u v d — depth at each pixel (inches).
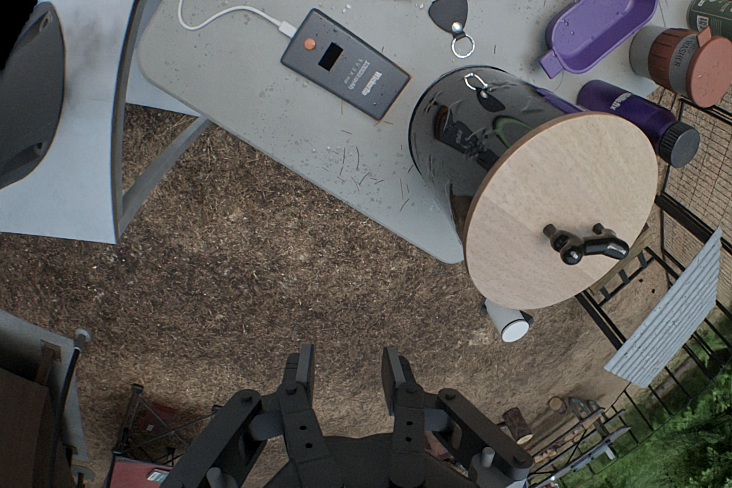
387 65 11.58
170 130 20.80
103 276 22.84
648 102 15.30
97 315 24.26
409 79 12.63
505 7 12.52
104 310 24.96
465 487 4.01
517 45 14.41
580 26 14.76
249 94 9.54
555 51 14.07
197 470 2.40
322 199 39.37
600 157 9.85
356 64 10.83
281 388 4.27
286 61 9.07
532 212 10.23
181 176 24.91
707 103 16.26
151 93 14.54
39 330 15.42
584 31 15.10
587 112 8.55
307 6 8.39
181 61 6.60
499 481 4.60
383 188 16.92
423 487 3.58
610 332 37.08
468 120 10.70
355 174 15.38
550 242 10.71
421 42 12.15
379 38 11.07
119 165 7.53
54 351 18.86
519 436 131.01
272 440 69.39
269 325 47.72
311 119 12.06
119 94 5.53
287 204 36.70
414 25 11.38
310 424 3.70
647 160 10.99
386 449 4.14
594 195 11.06
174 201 25.97
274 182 33.58
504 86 11.27
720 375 260.54
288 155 12.57
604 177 10.62
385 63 11.46
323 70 10.24
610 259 14.71
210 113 8.91
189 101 7.93
